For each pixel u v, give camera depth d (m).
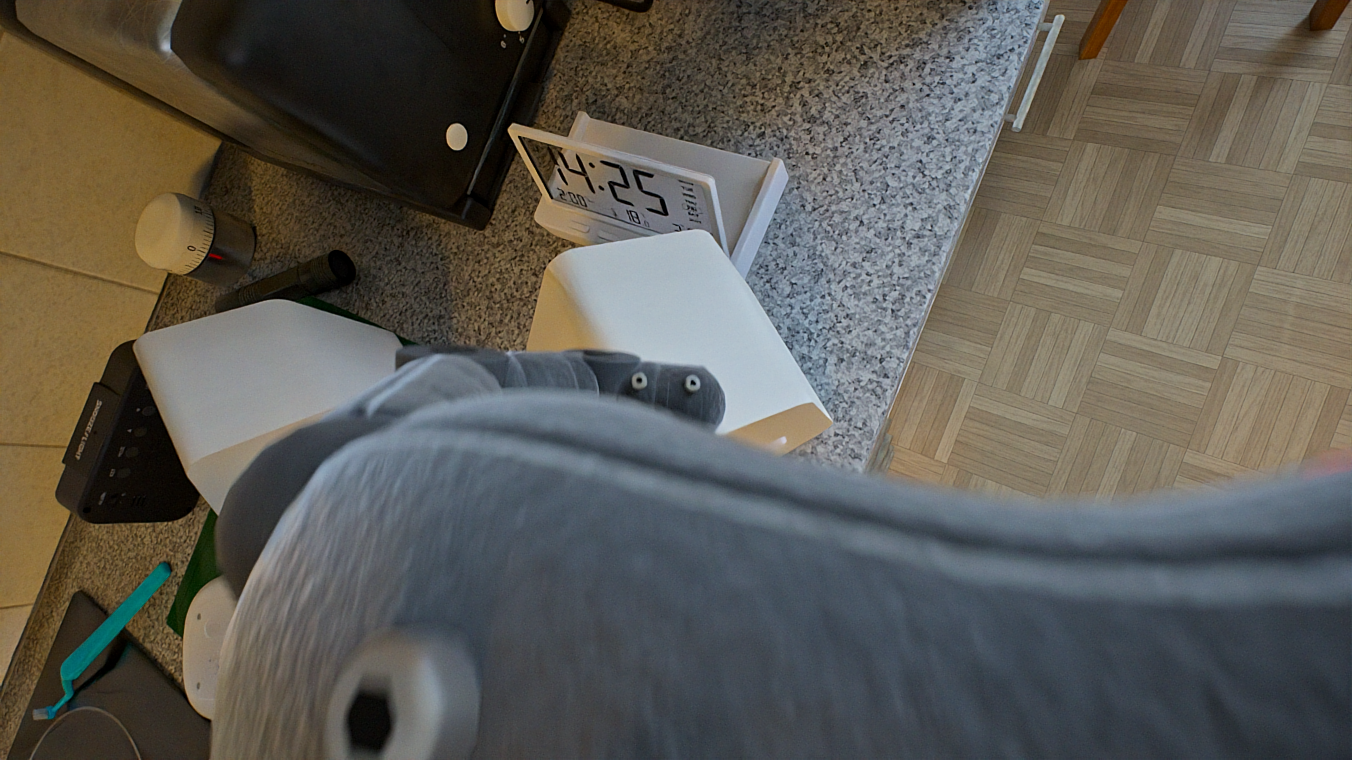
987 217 1.141
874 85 0.335
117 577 0.511
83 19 0.298
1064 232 1.090
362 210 0.471
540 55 0.410
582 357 0.104
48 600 0.542
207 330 0.320
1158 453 0.990
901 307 0.312
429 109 0.339
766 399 0.219
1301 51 1.002
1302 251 0.962
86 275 0.495
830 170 0.337
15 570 0.521
